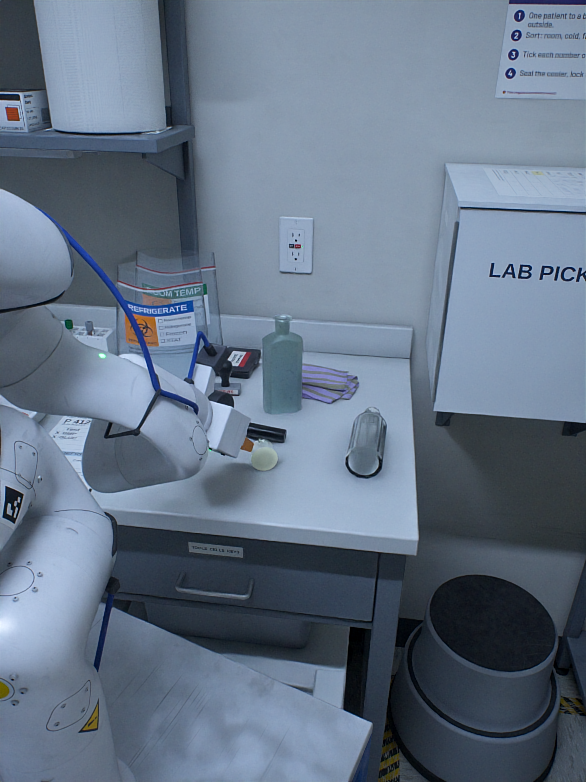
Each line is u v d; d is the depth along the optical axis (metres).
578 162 1.168
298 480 0.977
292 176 1.248
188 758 0.675
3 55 1.216
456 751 1.389
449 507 1.564
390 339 1.355
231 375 1.276
